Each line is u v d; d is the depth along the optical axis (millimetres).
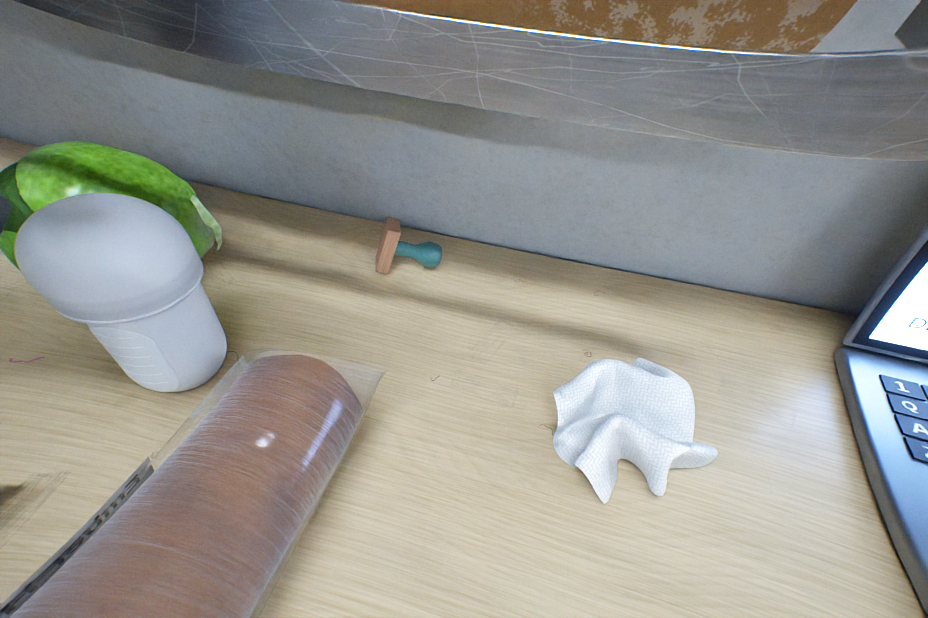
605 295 512
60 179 411
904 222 451
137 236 314
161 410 395
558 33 177
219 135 580
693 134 188
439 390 417
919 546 338
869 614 324
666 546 338
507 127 479
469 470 368
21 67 596
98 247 303
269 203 602
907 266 411
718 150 444
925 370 439
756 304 512
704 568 330
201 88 545
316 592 310
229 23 208
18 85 614
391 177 554
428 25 187
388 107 499
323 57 206
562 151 481
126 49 540
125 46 538
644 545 338
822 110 174
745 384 438
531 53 184
